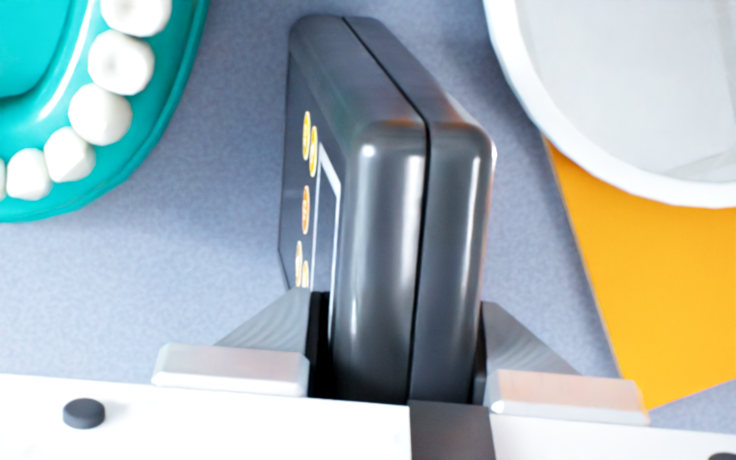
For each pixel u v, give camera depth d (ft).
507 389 0.757
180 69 1.089
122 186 1.153
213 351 0.772
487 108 1.159
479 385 0.804
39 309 1.179
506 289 1.208
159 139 1.110
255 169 1.158
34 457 0.670
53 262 1.168
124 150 1.059
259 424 0.702
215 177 1.157
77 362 1.196
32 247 1.162
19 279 1.170
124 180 1.116
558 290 1.212
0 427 0.688
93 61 0.982
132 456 0.674
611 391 0.761
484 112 1.159
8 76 1.080
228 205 1.165
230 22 1.120
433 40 1.138
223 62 1.129
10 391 0.714
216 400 0.717
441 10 1.131
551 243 1.199
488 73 1.150
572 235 1.198
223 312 1.193
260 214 1.170
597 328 1.226
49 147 1.020
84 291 1.177
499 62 1.148
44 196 1.060
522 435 0.707
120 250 1.169
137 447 0.680
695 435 0.716
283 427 0.701
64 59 1.044
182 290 1.184
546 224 1.193
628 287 1.195
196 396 0.719
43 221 1.157
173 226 1.167
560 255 1.203
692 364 1.221
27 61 1.078
